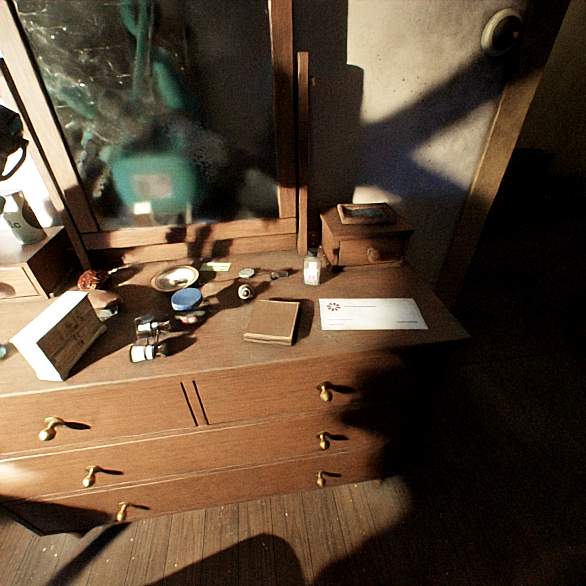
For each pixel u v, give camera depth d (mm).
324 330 606
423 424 1245
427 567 892
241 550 929
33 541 954
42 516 783
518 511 999
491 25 689
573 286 1985
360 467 887
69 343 525
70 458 651
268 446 741
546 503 1016
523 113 810
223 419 648
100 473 703
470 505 1015
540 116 2726
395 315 637
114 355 562
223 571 891
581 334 1576
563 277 2069
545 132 2817
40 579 882
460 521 980
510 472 1094
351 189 882
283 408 657
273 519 991
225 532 965
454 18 685
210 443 696
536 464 1115
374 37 684
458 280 1126
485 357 1516
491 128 825
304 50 679
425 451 1158
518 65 742
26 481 678
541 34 711
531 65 746
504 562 898
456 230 1008
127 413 591
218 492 848
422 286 720
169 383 558
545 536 946
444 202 951
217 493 851
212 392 591
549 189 2815
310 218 916
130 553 927
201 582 872
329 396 600
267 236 838
